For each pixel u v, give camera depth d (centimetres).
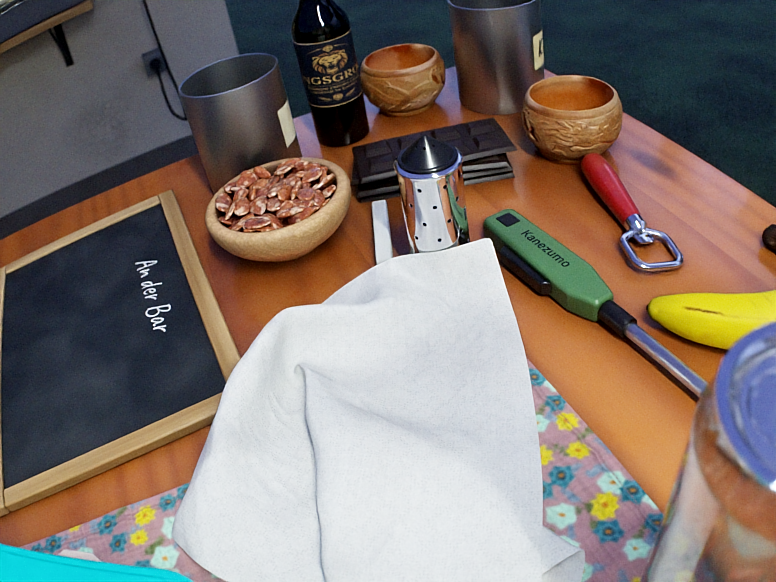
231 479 33.2
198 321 45.7
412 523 31.4
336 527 31.0
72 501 35.9
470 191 53.8
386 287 43.3
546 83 56.2
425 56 67.4
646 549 28.7
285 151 56.2
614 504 31.1
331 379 39.0
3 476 37.0
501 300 43.2
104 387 42.1
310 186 49.8
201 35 215.7
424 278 44.5
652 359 37.8
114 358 44.1
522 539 29.7
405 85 62.2
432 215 41.5
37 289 52.5
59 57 196.4
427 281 44.4
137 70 212.7
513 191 52.9
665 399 35.4
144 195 62.6
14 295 52.5
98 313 48.3
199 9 209.8
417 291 43.7
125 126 222.6
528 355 39.6
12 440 39.4
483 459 33.4
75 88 205.7
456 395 37.8
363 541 30.7
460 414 36.8
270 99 52.8
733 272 42.1
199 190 61.3
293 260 50.4
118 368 43.3
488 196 52.9
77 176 224.5
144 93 218.8
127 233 56.5
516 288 44.2
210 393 40.3
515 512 30.8
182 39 213.5
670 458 32.5
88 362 44.2
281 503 33.7
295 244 46.3
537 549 29.1
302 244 46.6
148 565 31.9
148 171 235.4
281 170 51.8
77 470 36.6
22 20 158.5
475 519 30.9
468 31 58.6
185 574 31.4
